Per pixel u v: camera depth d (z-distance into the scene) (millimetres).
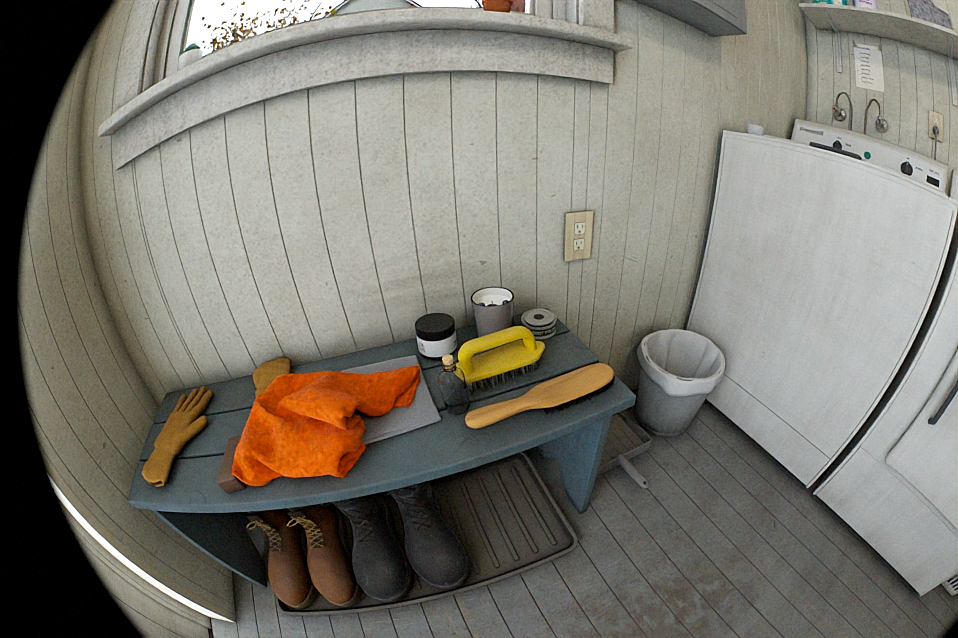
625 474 827
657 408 888
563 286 773
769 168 664
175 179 276
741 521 637
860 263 495
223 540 324
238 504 248
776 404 768
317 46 313
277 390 405
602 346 940
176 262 331
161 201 270
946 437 246
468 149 535
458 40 414
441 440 418
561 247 721
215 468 279
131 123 147
